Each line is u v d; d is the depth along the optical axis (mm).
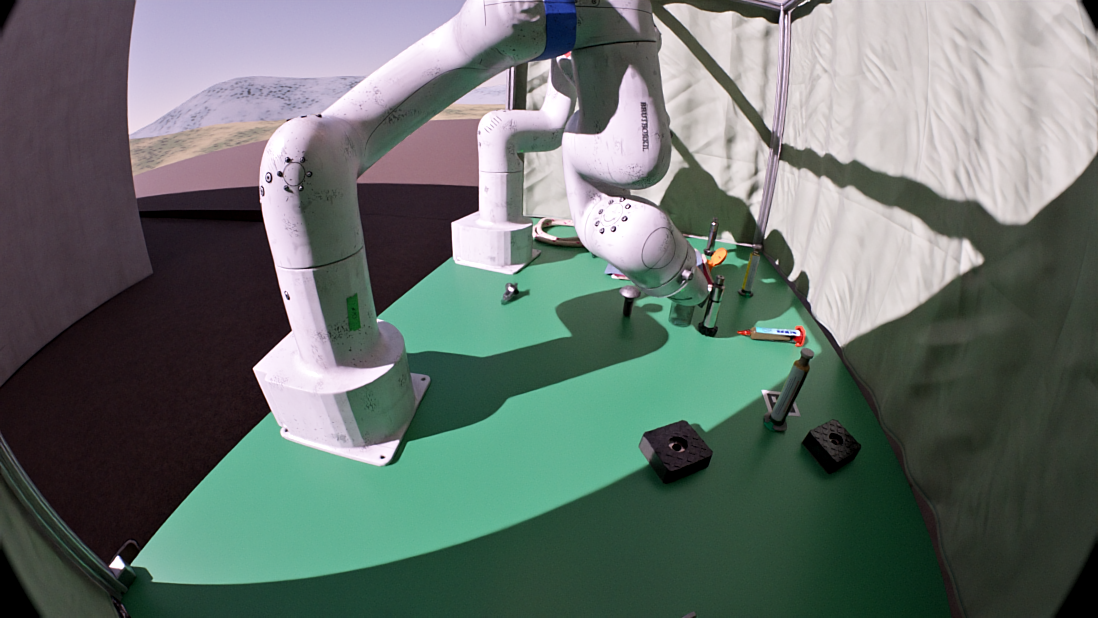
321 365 276
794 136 697
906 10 235
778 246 796
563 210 1002
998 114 136
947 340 235
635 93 278
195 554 153
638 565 219
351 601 172
